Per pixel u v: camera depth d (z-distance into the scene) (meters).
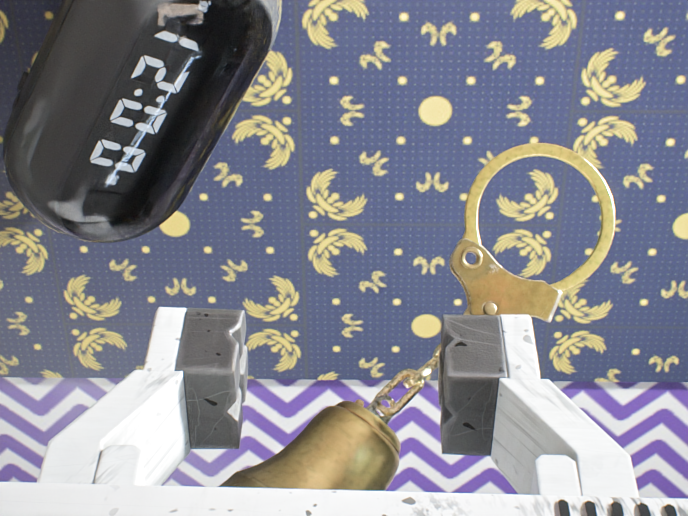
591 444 0.177
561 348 0.559
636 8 0.466
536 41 0.475
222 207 0.521
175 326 0.199
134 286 0.545
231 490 0.161
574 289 0.541
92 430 0.179
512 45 0.476
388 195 0.515
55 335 0.562
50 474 0.172
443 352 0.202
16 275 0.543
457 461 0.604
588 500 0.159
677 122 0.493
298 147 0.503
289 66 0.483
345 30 0.474
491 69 0.482
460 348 0.195
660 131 0.496
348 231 0.526
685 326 0.551
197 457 0.606
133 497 0.159
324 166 0.508
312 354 0.565
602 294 0.542
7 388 0.584
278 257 0.534
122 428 0.180
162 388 0.187
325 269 0.538
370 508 0.158
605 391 0.577
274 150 0.504
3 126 0.501
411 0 0.466
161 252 0.534
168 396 0.189
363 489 0.201
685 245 0.526
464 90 0.487
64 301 0.550
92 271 0.541
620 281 0.538
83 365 0.571
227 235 0.529
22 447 0.605
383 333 0.557
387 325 0.554
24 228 0.529
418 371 0.217
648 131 0.496
